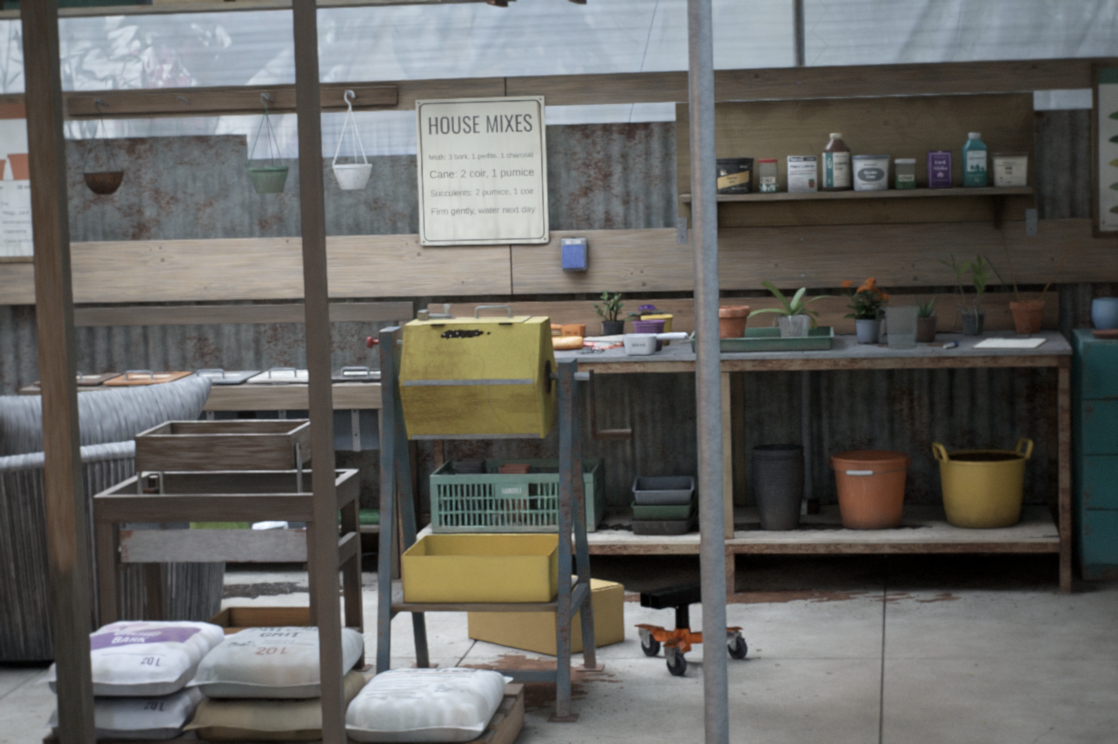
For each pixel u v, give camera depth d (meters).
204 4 9.014
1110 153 8.977
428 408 7.046
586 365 8.589
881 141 9.102
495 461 9.212
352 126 9.285
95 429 7.859
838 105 9.110
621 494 9.506
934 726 6.710
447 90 9.313
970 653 7.583
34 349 9.778
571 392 7.067
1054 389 9.056
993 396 9.256
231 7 9.000
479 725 6.209
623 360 8.562
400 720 6.219
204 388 8.148
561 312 9.316
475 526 8.851
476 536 7.408
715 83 9.166
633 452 9.475
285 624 7.583
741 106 9.161
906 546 8.502
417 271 9.407
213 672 6.285
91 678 5.866
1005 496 8.626
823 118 9.123
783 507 8.717
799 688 7.196
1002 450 8.865
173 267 9.544
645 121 9.327
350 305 9.422
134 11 9.054
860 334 8.719
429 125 9.323
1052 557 9.119
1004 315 9.080
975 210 9.080
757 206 9.194
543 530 8.820
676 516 8.696
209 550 7.223
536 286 9.347
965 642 7.739
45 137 5.674
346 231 9.543
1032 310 8.874
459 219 9.346
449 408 7.038
